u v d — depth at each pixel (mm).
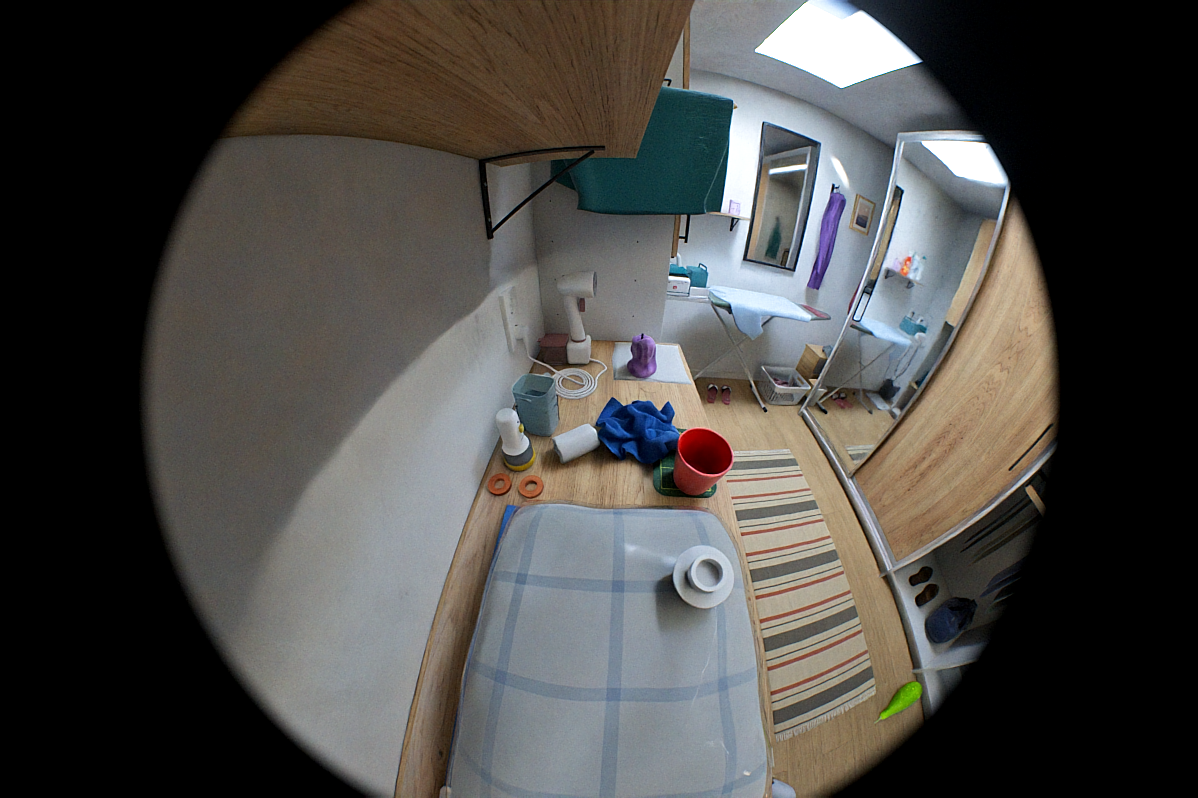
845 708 337
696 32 476
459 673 206
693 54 657
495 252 477
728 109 362
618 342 913
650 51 79
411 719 132
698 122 399
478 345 457
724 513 415
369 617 158
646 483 475
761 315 1384
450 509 363
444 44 52
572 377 745
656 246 704
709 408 1989
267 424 98
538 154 352
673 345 904
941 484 573
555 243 717
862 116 591
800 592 864
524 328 603
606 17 51
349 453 183
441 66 70
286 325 111
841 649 570
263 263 79
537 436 568
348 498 175
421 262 269
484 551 361
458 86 99
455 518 375
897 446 904
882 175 880
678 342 2128
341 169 116
